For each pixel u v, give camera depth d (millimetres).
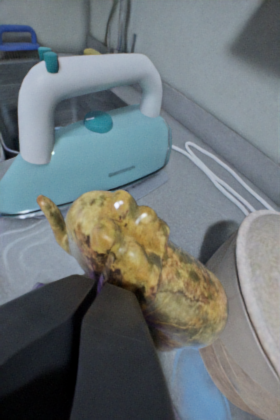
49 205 109
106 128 200
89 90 165
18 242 183
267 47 274
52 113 151
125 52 552
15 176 165
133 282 83
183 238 239
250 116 338
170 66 443
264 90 303
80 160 192
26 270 169
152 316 94
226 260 137
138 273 79
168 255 95
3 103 531
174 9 376
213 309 93
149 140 241
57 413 55
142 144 235
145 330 53
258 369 95
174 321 92
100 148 200
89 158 196
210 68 366
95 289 75
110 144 205
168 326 95
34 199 185
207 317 92
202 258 226
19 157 162
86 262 93
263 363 91
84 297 60
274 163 323
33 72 129
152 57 477
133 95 516
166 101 480
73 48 668
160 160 278
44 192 186
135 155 234
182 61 411
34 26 536
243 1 274
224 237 257
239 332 107
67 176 190
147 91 228
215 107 390
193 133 450
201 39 357
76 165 191
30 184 174
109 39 519
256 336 96
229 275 126
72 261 186
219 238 254
